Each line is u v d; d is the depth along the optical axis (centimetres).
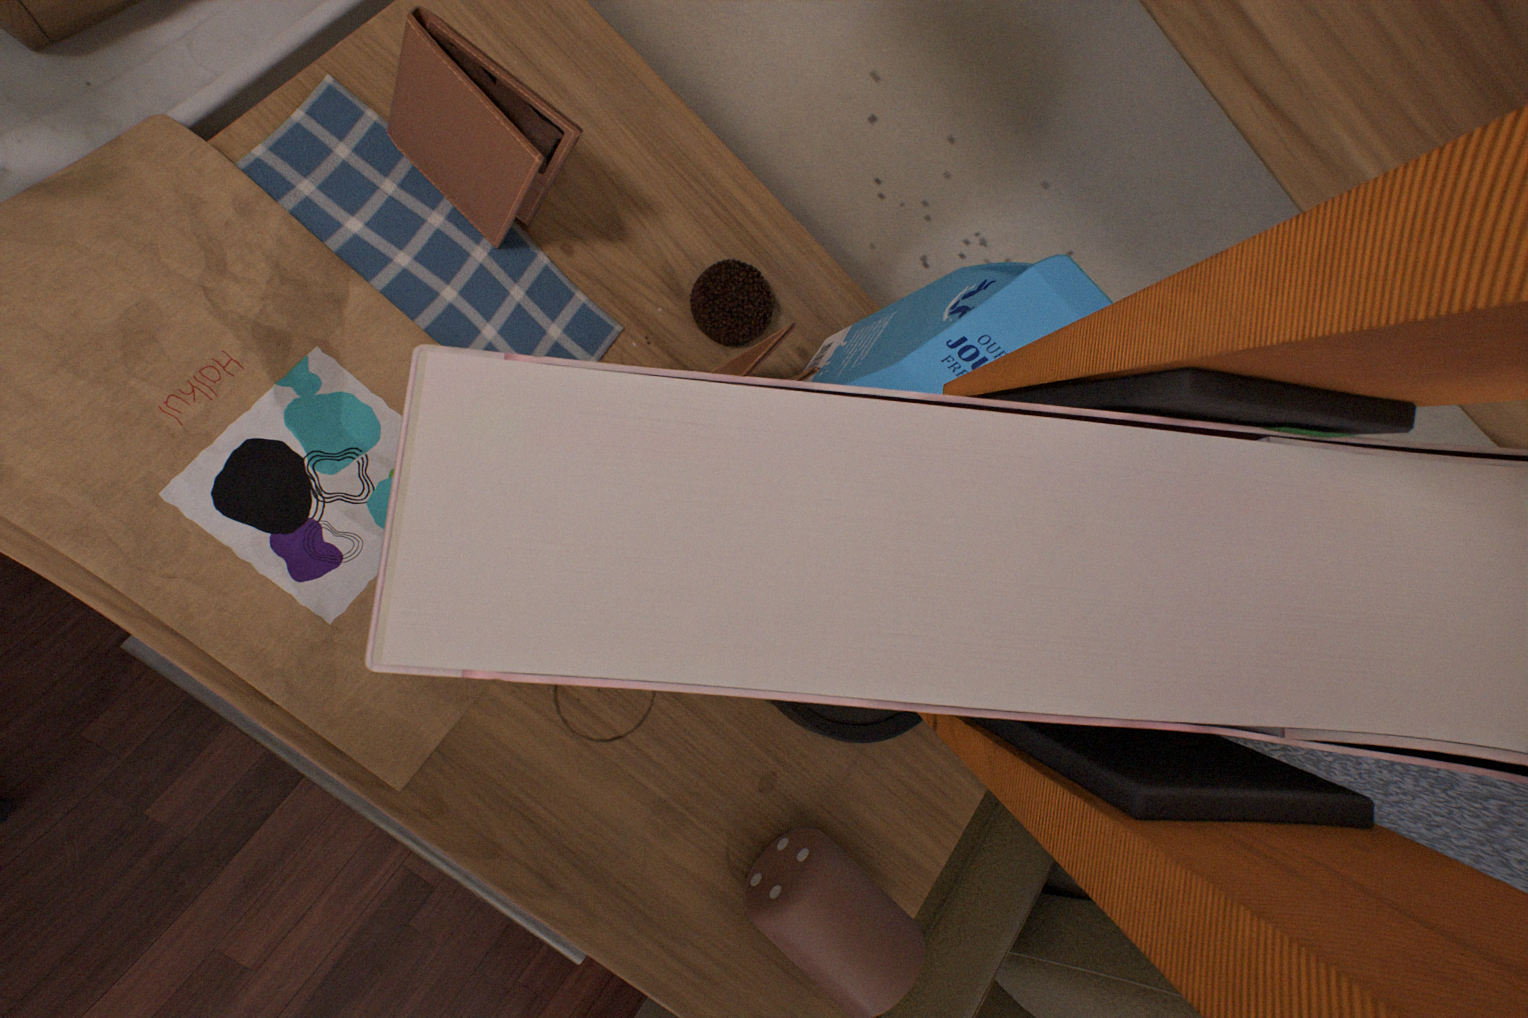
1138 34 42.8
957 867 98.9
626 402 5.4
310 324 51.7
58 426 46.2
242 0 54.4
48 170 49.4
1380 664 5.7
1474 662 5.8
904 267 66.9
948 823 66.1
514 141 45.9
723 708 59.8
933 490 5.5
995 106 51.0
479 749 53.1
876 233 65.8
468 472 5.2
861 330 59.8
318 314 52.0
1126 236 52.6
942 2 47.8
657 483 5.3
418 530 5.1
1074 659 5.4
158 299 48.6
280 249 51.5
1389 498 5.9
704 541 5.3
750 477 5.4
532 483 5.2
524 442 5.3
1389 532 5.9
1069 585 5.5
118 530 46.7
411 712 51.6
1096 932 95.5
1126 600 5.6
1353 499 5.9
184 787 118.0
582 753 55.6
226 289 50.1
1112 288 56.4
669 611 5.2
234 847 119.6
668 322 61.4
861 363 54.5
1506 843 80.1
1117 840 5.1
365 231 53.7
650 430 5.4
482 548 5.1
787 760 61.3
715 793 58.8
